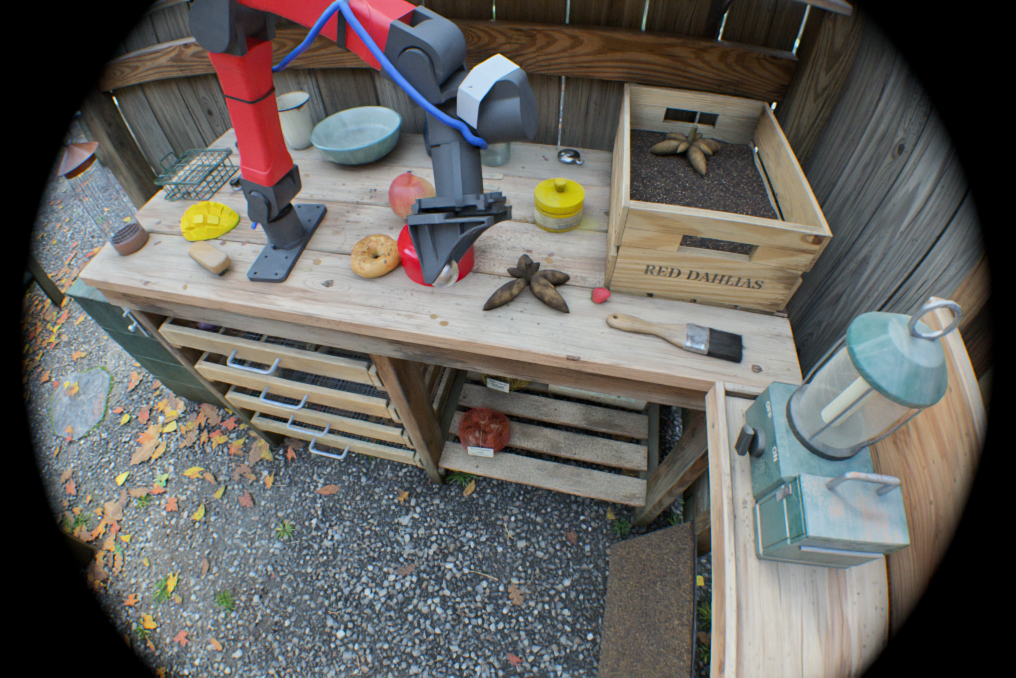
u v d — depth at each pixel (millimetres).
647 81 772
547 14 746
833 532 269
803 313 722
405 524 1254
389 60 398
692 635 770
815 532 270
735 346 569
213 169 828
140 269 708
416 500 1307
